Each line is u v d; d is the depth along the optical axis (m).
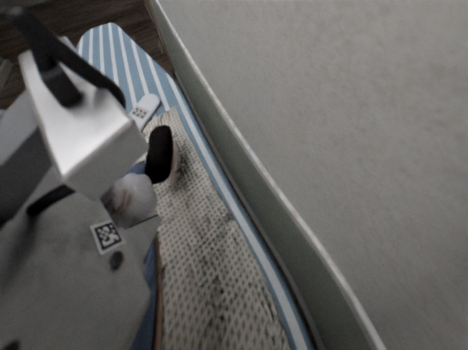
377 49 0.063
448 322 0.070
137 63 0.521
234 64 0.195
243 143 0.274
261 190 0.335
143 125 0.359
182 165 0.311
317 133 0.110
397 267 0.085
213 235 0.229
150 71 0.499
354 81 0.075
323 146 0.109
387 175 0.073
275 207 0.292
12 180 0.052
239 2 0.138
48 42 0.052
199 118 1.063
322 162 0.116
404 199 0.068
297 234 0.241
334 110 0.091
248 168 0.355
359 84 0.073
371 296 0.120
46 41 0.052
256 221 0.667
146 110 0.384
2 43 1.618
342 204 0.112
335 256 0.153
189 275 0.194
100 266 0.057
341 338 0.242
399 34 0.055
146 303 0.056
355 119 0.081
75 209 0.070
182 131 0.365
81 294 0.050
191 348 0.160
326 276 0.199
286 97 0.127
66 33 1.816
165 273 0.194
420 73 0.052
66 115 0.057
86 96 0.065
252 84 0.172
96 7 2.283
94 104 0.063
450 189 0.052
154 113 0.397
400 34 0.055
